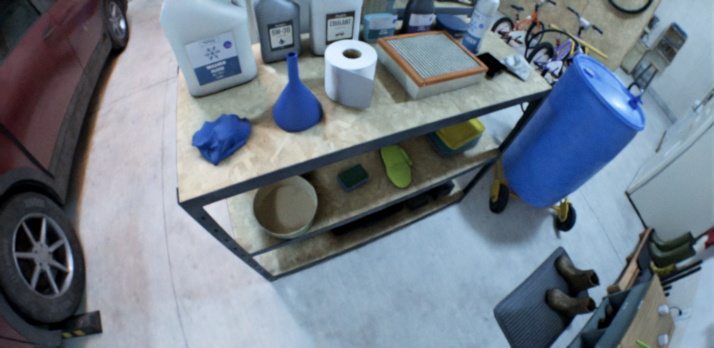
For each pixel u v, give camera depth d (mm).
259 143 518
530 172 1282
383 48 653
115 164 1443
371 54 537
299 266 1162
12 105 617
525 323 1112
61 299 744
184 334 991
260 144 516
